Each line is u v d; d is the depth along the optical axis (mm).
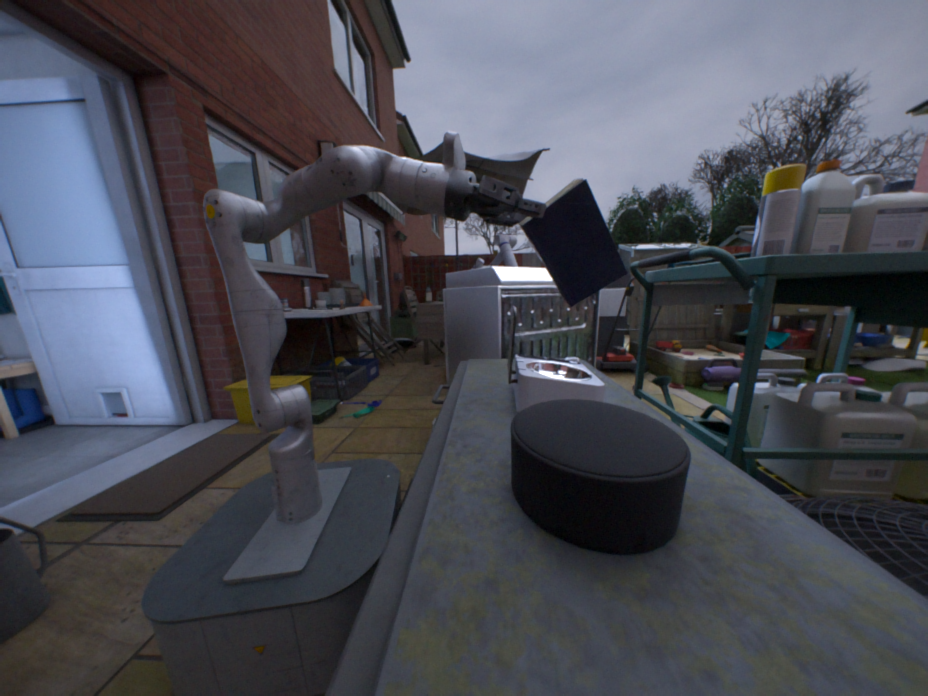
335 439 1710
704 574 284
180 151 1663
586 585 276
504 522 354
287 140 2524
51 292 1786
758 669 213
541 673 213
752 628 238
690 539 324
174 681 536
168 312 1823
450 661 221
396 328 4917
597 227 455
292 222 585
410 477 1340
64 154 1617
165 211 1740
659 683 206
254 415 619
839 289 866
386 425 1877
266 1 2296
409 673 215
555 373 790
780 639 230
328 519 706
